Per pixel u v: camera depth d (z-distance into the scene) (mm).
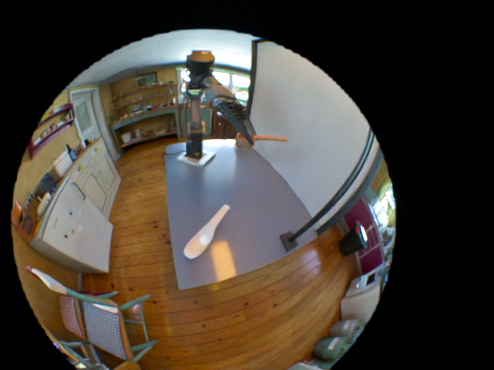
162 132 2127
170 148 665
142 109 1751
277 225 373
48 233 251
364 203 588
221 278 288
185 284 279
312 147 279
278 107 327
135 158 2009
